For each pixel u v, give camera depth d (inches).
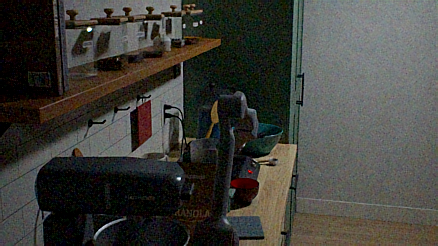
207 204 58.64
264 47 96.96
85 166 41.25
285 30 95.32
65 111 39.12
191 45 82.76
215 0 97.17
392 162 146.56
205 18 98.41
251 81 99.04
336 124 147.93
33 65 39.67
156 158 72.68
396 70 140.66
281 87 97.91
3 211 45.16
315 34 143.64
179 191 40.35
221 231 50.82
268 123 100.12
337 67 144.24
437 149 142.79
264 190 75.61
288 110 98.63
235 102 54.56
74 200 40.39
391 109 143.31
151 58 64.86
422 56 138.26
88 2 60.15
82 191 40.12
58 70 39.51
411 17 136.72
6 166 45.27
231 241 50.31
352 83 144.25
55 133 53.39
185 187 41.99
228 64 99.37
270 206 69.80
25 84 40.22
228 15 97.22
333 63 144.26
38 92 40.11
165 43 72.49
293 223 148.76
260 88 98.93
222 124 54.67
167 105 89.23
